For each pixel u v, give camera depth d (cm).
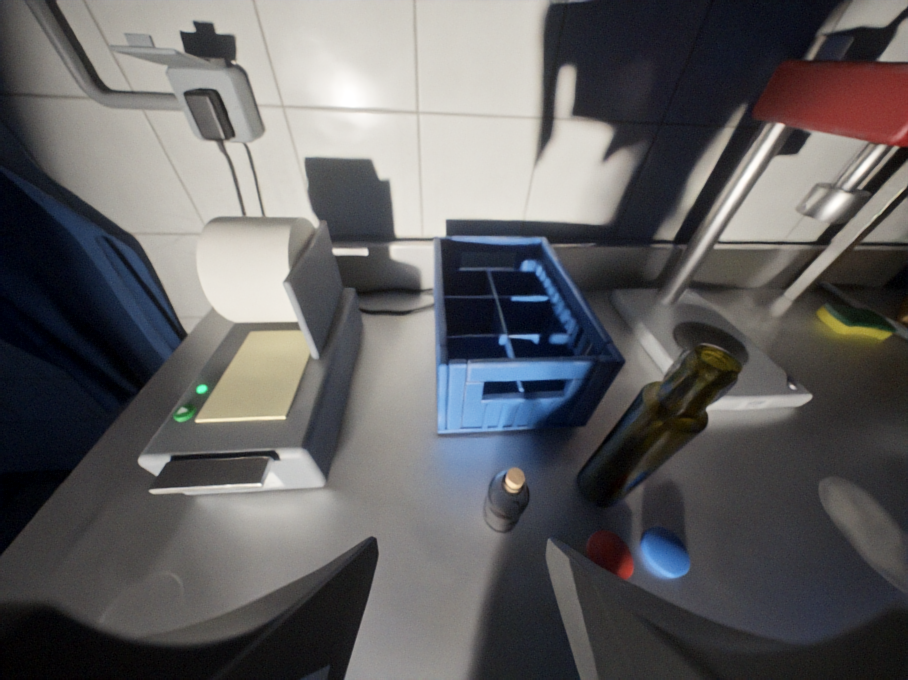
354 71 42.6
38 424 91.7
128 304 57.6
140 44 30.9
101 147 46.4
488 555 30.3
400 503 33.4
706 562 30.7
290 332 39.3
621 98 47.0
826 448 40.8
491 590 28.3
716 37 42.9
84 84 39.4
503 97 45.8
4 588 26.9
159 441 28.1
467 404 35.3
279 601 6.9
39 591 26.8
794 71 35.7
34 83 41.0
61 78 40.9
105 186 50.0
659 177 55.6
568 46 42.5
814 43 34.7
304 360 35.9
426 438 39.2
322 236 38.2
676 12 40.9
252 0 37.4
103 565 28.4
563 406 37.2
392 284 62.4
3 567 27.9
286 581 28.1
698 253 51.2
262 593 27.4
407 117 46.7
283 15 38.5
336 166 50.5
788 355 54.1
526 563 30.0
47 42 38.5
